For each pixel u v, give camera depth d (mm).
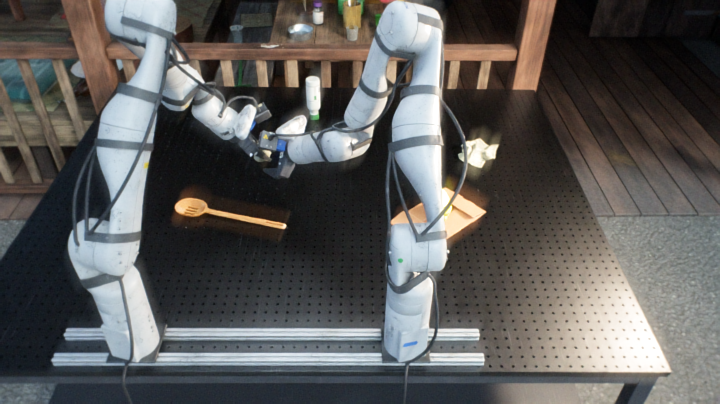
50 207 1667
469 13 4744
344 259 1526
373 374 1269
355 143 1316
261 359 1257
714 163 3152
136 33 1023
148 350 1250
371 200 1718
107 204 1682
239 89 2224
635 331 1360
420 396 1758
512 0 4989
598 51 4225
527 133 2018
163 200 1701
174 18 1057
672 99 3692
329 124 2040
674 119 3507
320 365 1269
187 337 1314
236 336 1308
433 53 1120
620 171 3079
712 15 4310
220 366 1266
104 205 1678
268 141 1423
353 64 2357
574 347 1325
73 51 2266
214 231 1601
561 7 4882
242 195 1725
